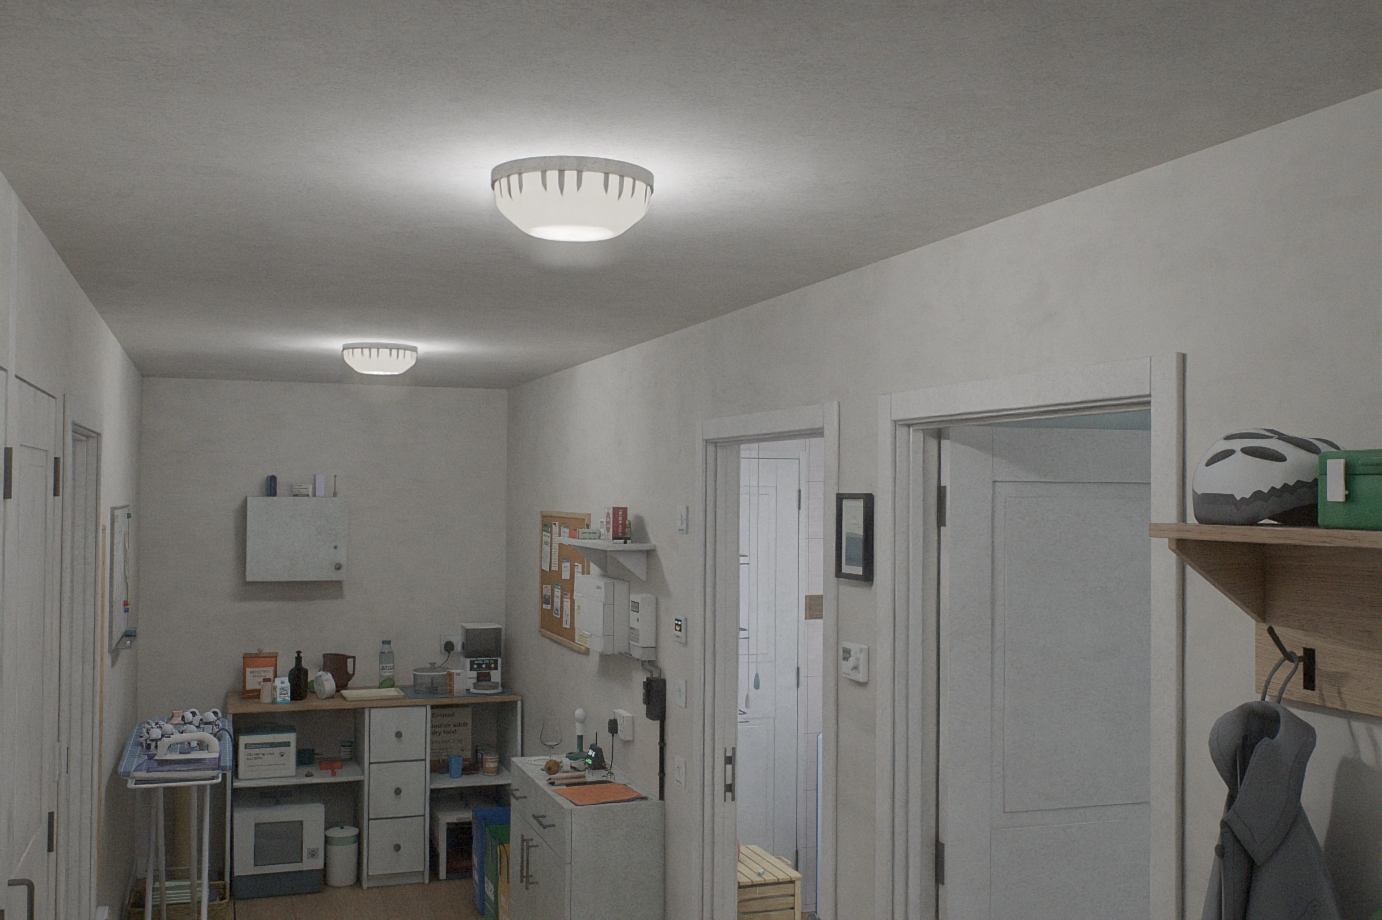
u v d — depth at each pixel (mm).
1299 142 1828
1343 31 1494
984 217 2510
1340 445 1652
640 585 4649
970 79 1678
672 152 2050
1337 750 1751
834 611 3160
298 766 6300
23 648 2584
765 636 5776
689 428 4187
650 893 4339
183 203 2447
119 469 4927
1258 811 1707
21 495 2529
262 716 6426
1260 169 1896
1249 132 1910
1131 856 3014
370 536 6608
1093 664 2992
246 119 1887
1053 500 2967
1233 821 1706
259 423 6439
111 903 4847
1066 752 2968
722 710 4024
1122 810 3014
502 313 3925
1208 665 1981
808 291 3351
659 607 4446
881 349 2976
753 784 5748
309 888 6017
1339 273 1759
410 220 2584
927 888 2909
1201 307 2006
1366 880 1704
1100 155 2046
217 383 6378
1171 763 2034
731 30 1507
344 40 1552
